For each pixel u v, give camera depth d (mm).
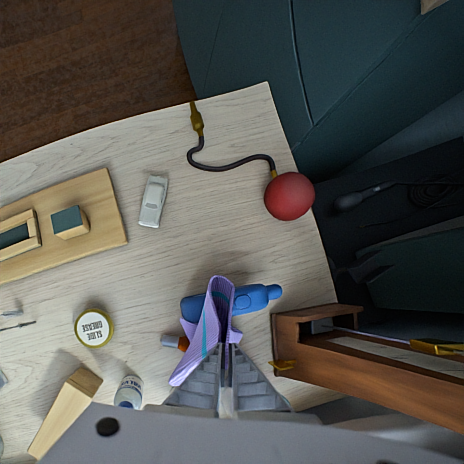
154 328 307
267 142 303
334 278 518
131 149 312
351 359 179
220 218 305
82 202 296
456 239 361
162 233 308
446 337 455
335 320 284
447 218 517
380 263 462
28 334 316
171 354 306
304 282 298
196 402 85
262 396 76
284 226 301
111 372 309
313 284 298
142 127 312
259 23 519
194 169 308
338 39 376
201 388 93
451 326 494
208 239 306
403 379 148
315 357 220
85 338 288
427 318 552
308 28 417
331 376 200
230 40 625
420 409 144
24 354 316
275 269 301
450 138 554
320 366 213
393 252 433
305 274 298
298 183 249
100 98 1074
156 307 308
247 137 304
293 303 299
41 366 314
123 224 311
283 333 273
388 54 338
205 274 305
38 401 314
